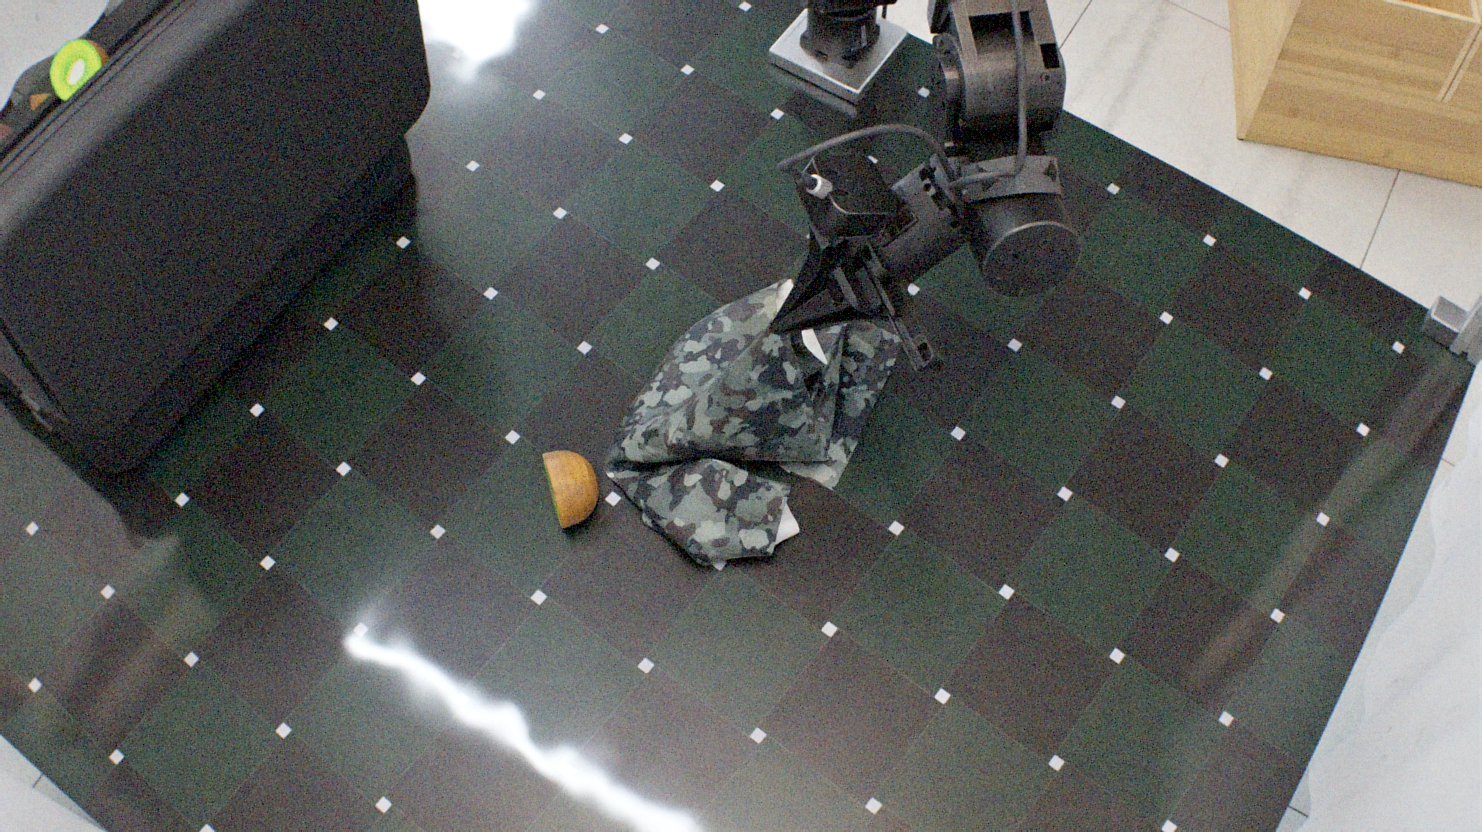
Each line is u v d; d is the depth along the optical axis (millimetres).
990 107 844
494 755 1026
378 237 1228
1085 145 1281
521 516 1111
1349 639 1070
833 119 1289
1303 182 2284
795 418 1060
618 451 1108
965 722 1041
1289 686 1053
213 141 914
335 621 1070
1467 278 2207
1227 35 2430
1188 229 1242
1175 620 1077
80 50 1144
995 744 1034
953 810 1011
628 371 1170
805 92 1303
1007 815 1010
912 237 924
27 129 1156
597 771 1022
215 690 1042
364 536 1102
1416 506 1122
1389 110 2181
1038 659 1063
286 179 1020
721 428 1057
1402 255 2223
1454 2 2059
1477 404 2099
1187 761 1027
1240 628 1074
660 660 1061
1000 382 1169
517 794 1013
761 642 1068
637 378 1167
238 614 1071
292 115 978
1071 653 1065
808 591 1087
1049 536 1108
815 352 1149
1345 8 2012
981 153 871
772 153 1271
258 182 990
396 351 1176
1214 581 1092
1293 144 2301
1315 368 1180
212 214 962
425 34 1335
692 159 1267
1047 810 1011
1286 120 2254
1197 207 1253
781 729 1038
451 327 1187
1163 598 1085
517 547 1100
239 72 894
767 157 1269
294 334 1183
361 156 1094
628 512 1114
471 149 1271
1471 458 1052
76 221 832
